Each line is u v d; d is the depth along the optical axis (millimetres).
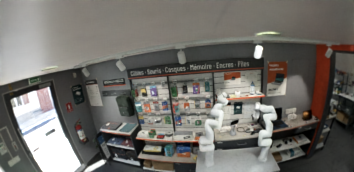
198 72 1781
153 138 2009
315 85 1427
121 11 248
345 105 1433
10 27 93
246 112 1828
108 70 2194
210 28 575
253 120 1833
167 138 1978
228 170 1170
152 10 280
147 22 376
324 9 158
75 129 1989
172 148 2052
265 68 1643
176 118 2012
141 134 2068
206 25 506
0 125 594
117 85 2215
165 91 2021
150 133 2011
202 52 1797
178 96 1997
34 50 277
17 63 306
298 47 1419
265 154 1118
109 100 2350
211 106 1926
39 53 337
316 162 1182
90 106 2532
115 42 614
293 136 1656
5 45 127
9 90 794
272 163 1052
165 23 420
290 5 210
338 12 132
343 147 967
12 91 874
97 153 2532
